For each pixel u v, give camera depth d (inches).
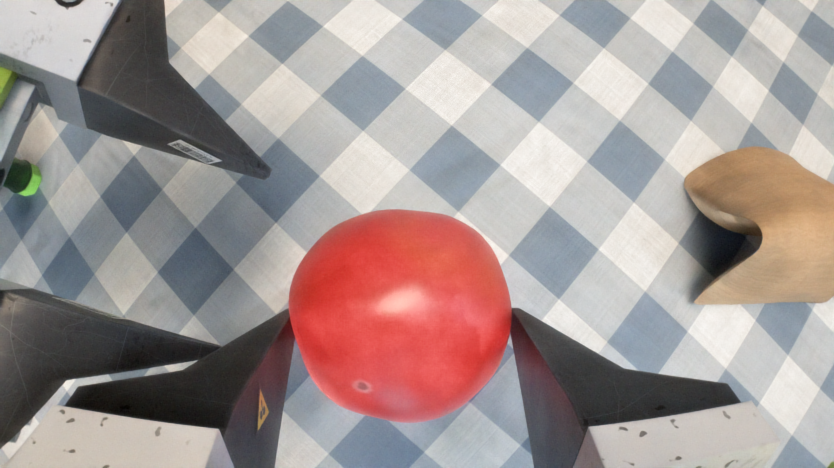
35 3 3.37
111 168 12.12
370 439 10.50
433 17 12.70
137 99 4.10
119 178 12.05
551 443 3.62
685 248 11.17
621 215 11.40
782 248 8.11
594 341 10.80
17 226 11.89
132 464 2.43
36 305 3.31
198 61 12.70
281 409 4.42
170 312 11.24
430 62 12.39
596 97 12.06
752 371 10.43
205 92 12.47
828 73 12.15
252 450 3.43
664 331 10.77
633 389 3.36
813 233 8.12
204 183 11.91
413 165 11.81
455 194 11.63
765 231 8.03
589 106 12.01
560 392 3.49
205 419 2.98
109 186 12.01
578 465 3.00
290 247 11.49
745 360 10.50
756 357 10.50
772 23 12.56
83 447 2.47
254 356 3.96
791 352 10.46
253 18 12.93
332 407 10.68
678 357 10.62
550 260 11.23
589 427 2.89
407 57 12.45
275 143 12.06
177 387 3.30
